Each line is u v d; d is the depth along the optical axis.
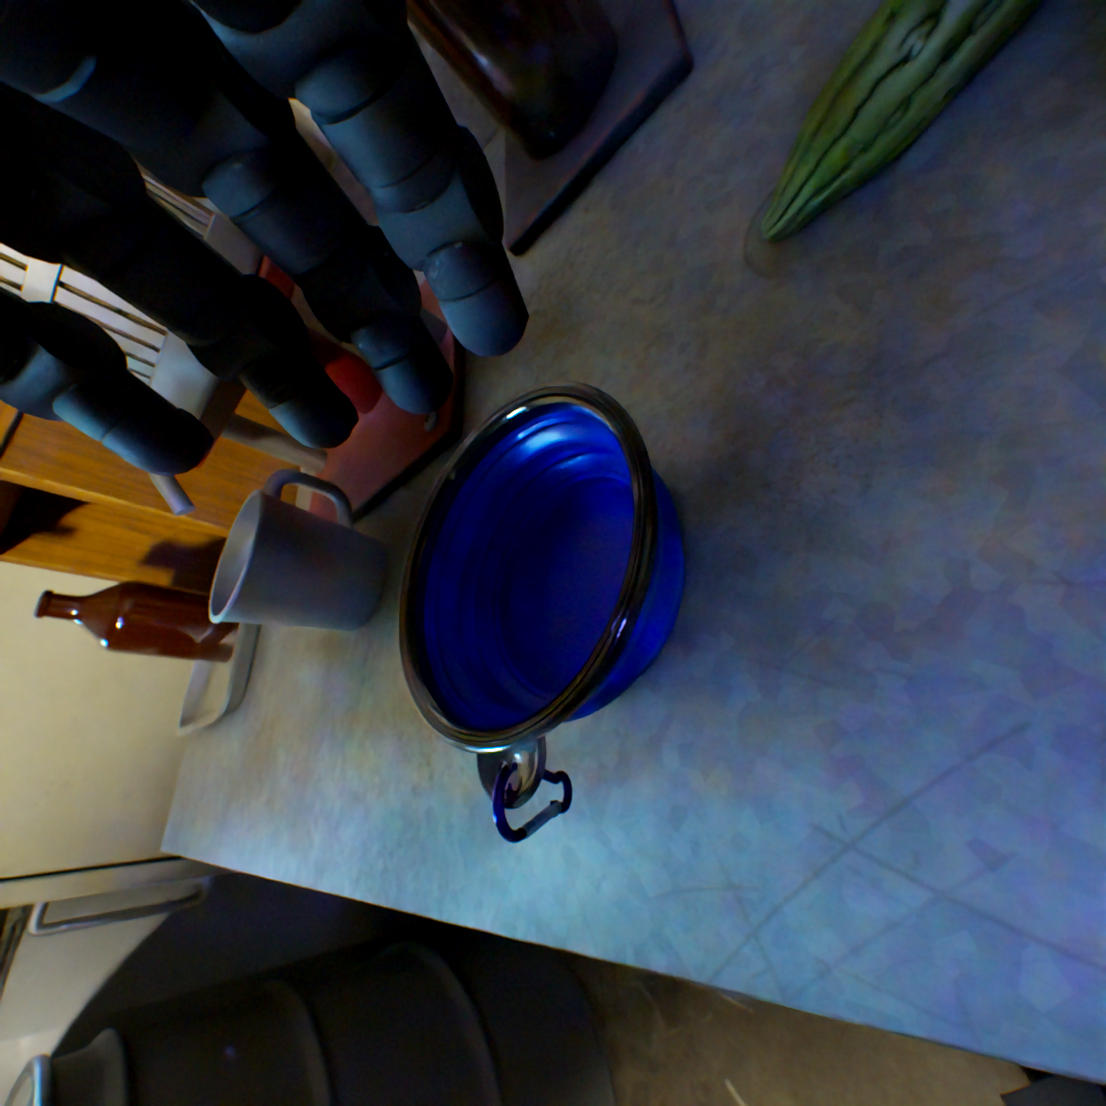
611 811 0.165
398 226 0.120
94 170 0.106
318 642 0.396
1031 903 0.095
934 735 0.111
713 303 0.194
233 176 0.110
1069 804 0.095
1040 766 0.099
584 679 0.123
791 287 0.171
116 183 0.110
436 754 0.243
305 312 0.573
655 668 0.168
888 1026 0.104
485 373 0.317
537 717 0.132
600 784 0.171
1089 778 0.094
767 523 0.153
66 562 0.564
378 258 0.139
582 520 0.209
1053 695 0.100
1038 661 0.103
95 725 0.730
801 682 0.134
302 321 0.156
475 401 0.316
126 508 0.455
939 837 0.106
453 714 0.165
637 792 0.160
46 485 0.415
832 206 0.168
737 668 0.148
